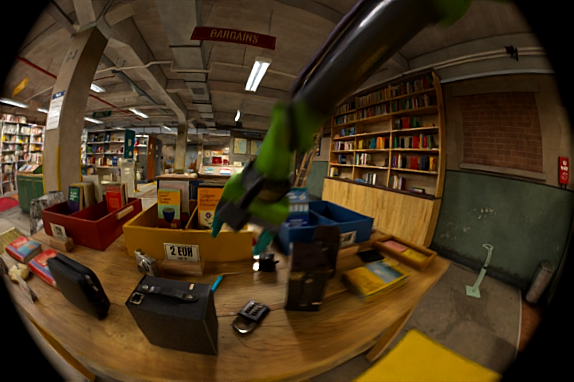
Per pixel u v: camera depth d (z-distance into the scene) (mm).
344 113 3549
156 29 1464
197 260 407
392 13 51
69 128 699
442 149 1568
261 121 7571
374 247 623
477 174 1169
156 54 2162
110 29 696
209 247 462
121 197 571
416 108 1839
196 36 1115
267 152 188
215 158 2542
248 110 6709
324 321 273
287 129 165
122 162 2246
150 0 704
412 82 1823
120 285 239
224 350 182
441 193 1690
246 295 347
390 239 681
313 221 804
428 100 1686
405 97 2048
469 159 1281
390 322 239
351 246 576
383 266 434
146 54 1901
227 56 2740
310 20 1444
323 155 4869
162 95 3642
